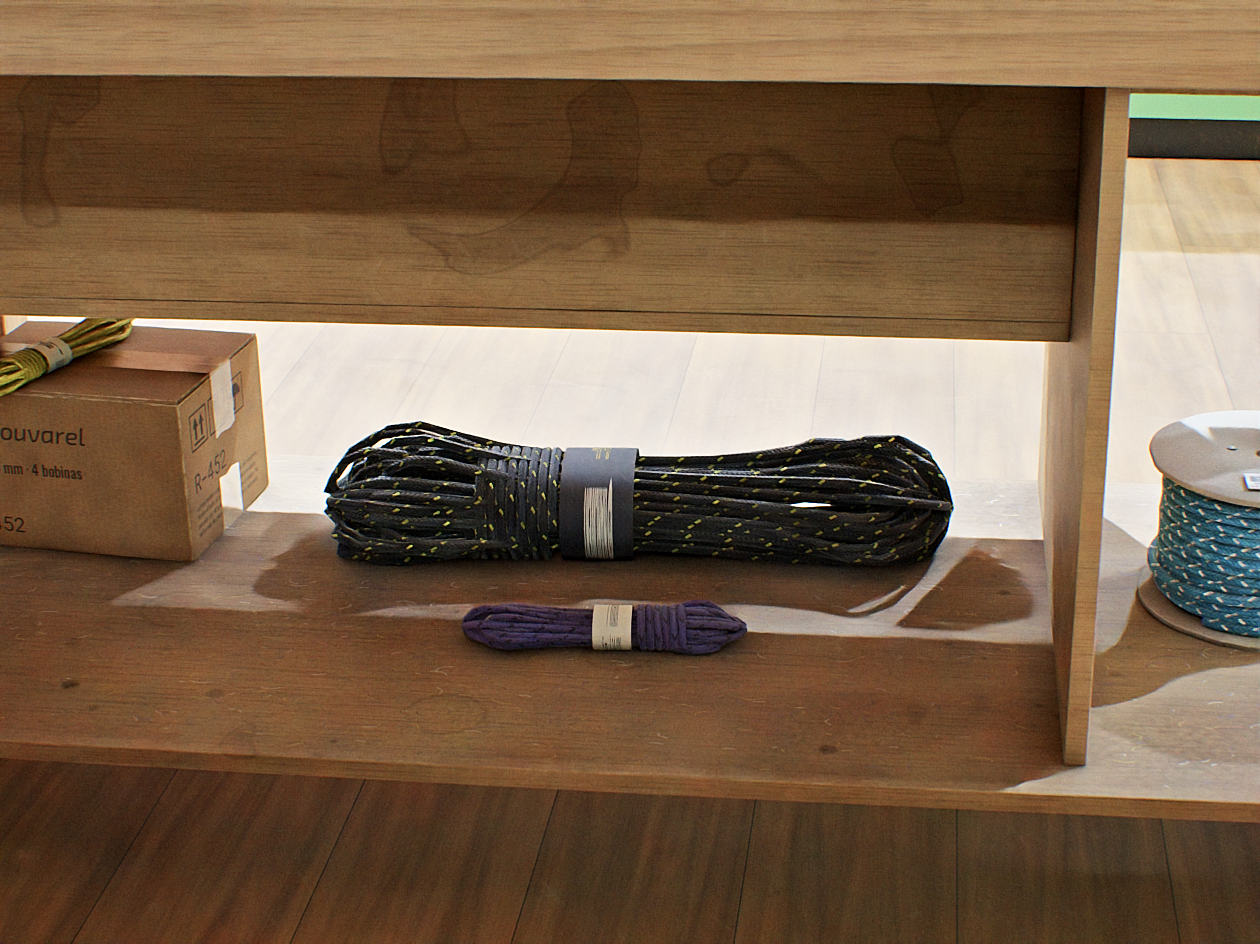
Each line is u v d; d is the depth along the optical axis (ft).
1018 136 6.120
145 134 6.437
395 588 7.074
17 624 6.880
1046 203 6.179
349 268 6.512
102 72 5.538
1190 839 6.854
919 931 6.437
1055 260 6.236
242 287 6.577
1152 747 6.072
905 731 6.182
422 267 6.482
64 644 6.751
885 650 6.628
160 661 6.640
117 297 6.639
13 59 5.554
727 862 6.792
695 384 10.566
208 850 6.898
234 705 6.384
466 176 6.363
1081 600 5.809
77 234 6.580
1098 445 5.645
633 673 6.524
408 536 7.185
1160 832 6.895
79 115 6.441
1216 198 13.311
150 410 7.096
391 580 7.128
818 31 5.277
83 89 6.410
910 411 10.200
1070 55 5.222
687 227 6.337
